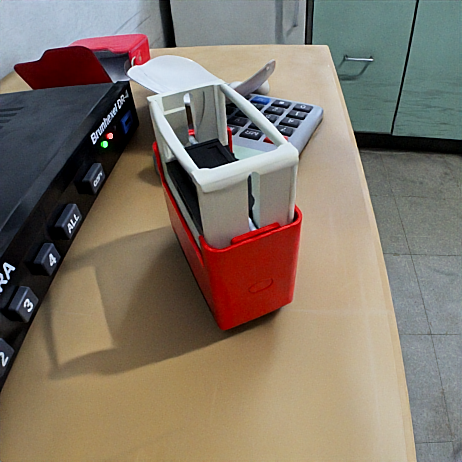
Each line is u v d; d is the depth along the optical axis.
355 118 1.452
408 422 0.151
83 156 0.247
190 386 0.172
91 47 0.450
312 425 0.155
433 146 1.558
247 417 0.160
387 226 1.257
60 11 0.659
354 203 0.258
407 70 1.276
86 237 0.249
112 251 0.238
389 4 1.118
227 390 0.169
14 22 0.533
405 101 1.367
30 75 0.386
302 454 0.146
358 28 1.195
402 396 0.160
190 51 0.510
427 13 1.116
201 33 1.273
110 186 0.289
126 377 0.176
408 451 0.142
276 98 0.355
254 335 0.190
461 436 0.748
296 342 0.185
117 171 0.303
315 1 1.148
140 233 0.249
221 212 0.133
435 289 1.056
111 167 0.292
